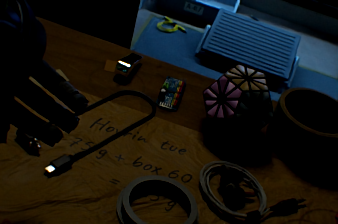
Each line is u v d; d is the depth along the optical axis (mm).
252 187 575
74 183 533
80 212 507
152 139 607
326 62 2657
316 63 2627
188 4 2655
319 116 680
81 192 526
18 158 541
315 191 601
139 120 622
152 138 608
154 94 673
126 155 579
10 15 303
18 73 340
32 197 508
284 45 2482
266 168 612
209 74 2349
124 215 512
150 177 544
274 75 2368
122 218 509
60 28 739
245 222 543
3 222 480
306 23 2894
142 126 620
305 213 571
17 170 529
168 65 729
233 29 2502
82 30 1219
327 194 602
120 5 1181
